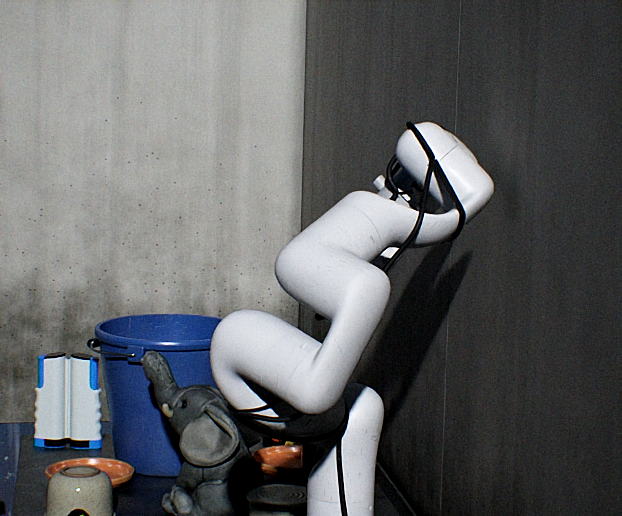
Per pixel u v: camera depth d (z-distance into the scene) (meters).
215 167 3.760
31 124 3.674
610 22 1.646
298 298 1.829
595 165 1.690
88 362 2.934
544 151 1.871
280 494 2.409
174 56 3.707
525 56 1.950
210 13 3.707
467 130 2.231
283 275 1.827
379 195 1.893
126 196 3.734
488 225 2.117
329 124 3.404
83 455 2.911
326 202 3.437
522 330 1.956
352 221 1.854
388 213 1.880
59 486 2.476
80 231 3.728
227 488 2.505
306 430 1.962
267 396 1.887
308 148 3.697
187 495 2.507
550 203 1.846
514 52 1.998
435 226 1.909
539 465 1.883
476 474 2.171
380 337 2.839
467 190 1.951
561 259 1.804
